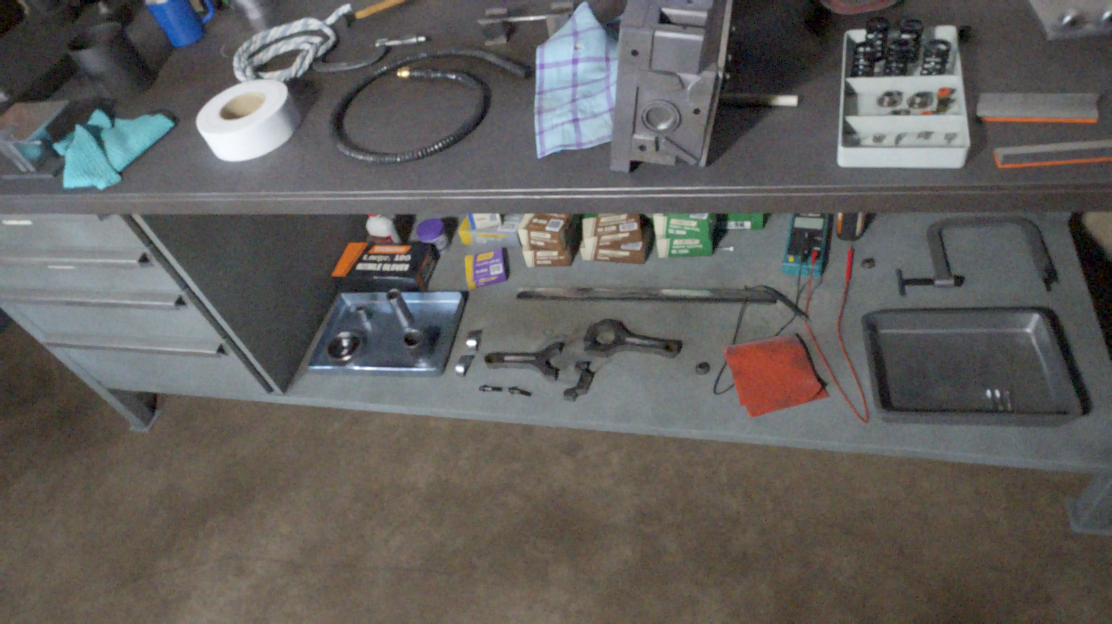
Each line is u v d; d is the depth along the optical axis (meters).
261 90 1.253
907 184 0.878
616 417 1.550
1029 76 0.961
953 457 1.363
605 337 1.698
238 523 1.830
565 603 1.536
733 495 1.617
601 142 1.042
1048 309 1.512
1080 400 1.372
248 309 1.651
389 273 1.890
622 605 1.510
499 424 1.866
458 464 1.813
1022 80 0.958
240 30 1.570
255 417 2.048
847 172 0.912
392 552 1.693
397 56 1.351
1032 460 1.318
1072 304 1.509
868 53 0.970
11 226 1.449
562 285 1.836
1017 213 1.694
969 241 1.669
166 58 1.551
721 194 0.950
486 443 1.837
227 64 1.473
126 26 1.714
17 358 2.426
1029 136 0.889
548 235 1.802
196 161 1.248
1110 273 1.797
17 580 1.852
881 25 1.024
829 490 1.581
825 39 1.110
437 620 1.567
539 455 1.783
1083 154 0.836
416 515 1.743
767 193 0.932
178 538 1.836
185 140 1.303
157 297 1.509
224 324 1.590
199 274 1.508
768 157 0.960
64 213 1.303
